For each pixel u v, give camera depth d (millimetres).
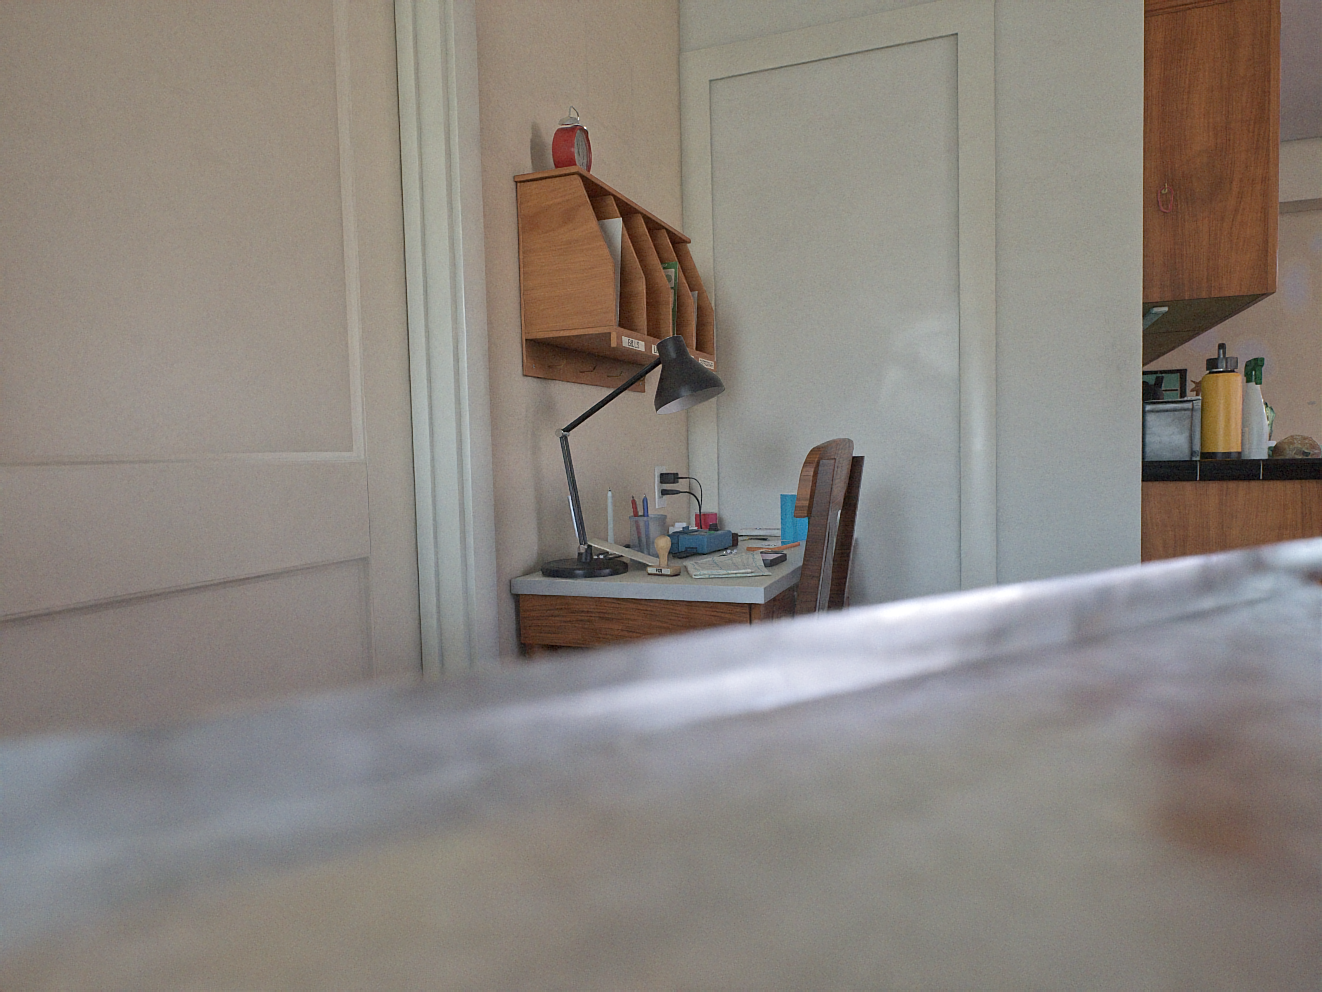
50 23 948
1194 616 311
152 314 1060
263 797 156
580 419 1675
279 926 118
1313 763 168
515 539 1663
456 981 105
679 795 160
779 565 1732
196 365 1117
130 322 1033
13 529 899
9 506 895
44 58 942
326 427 1331
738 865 133
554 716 185
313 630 1305
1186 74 2138
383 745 167
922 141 2290
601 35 2025
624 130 2146
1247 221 2111
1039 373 2227
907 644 241
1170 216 2169
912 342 2331
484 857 137
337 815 155
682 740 191
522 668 181
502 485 1620
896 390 2354
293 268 1270
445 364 1482
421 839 144
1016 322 2239
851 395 2398
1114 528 2186
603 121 2033
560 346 1806
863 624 232
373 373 1412
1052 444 2226
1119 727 192
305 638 1290
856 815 150
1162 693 217
